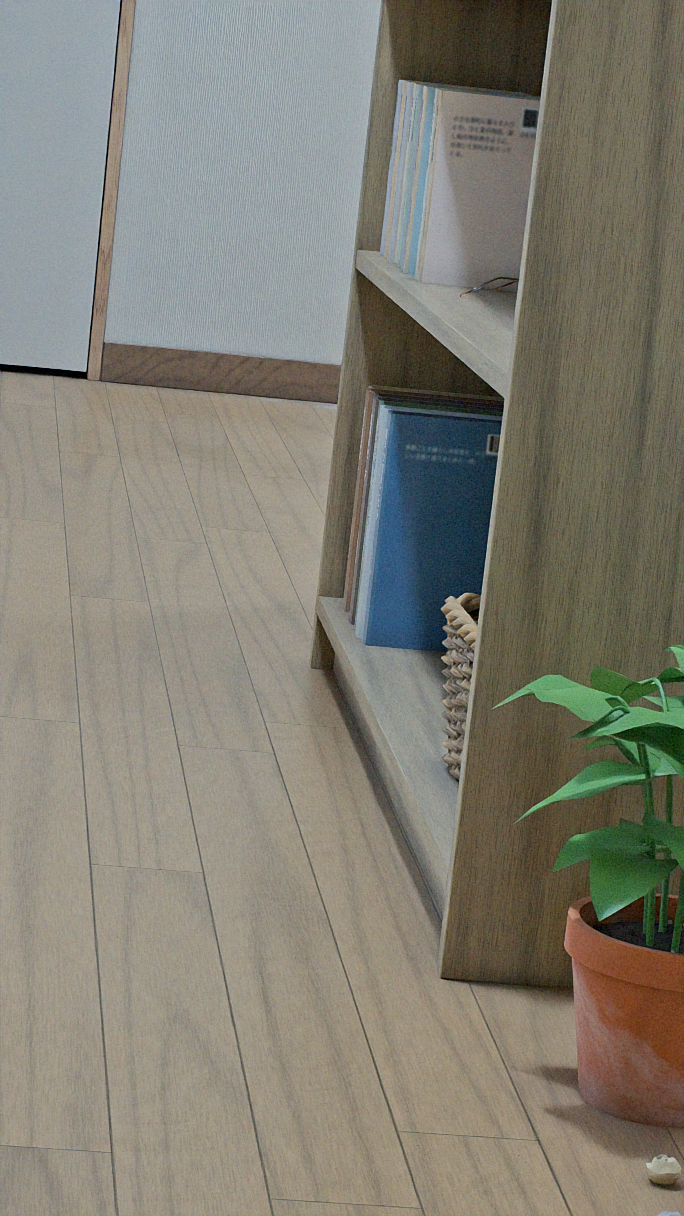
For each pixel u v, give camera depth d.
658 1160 1.574
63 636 2.738
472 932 1.873
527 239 1.791
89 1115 1.587
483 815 1.858
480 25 2.618
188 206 4.489
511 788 1.856
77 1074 1.645
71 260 4.484
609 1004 1.652
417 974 1.881
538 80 2.632
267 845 2.132
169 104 4.456
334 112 4.482
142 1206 1.476
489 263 2.389
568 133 1.779
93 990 1.785
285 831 2.174
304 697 2.602
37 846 2.068
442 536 2.503
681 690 1.855
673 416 1.819
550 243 1.791
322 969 1.871
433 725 2.256
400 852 2.152
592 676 1.771
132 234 4.489
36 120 4.438
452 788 2.077
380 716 2.266
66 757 2.313
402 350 2.668
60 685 2.547
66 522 3.316
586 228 1.791
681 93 1.781
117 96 4.441
